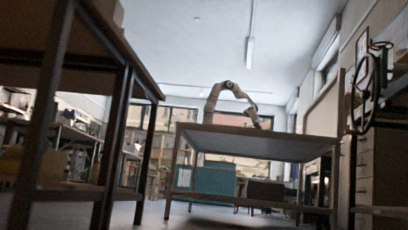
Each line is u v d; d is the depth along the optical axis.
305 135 2.913
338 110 2.937
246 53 8.219
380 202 2.615
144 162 2.274
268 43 7.565
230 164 9.641
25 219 0.989
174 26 7.313
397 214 1.691
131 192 1.961
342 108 2.938
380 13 4.209
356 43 5.009
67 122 9.593
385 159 2.677
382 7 4.162
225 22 6.886
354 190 2.418
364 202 2.787
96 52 1.663
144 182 2.247
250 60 8.335
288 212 8.687
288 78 9.503
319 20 6.394
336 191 2.813
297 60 8.262
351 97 2.212
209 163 9.693
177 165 9.751
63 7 1.103
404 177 2.639
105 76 2.019
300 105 9.617
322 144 2.928
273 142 3.353
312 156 3.721
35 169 1.014
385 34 3.988
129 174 12.168
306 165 4.875
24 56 1.739
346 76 5.401
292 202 6.338
